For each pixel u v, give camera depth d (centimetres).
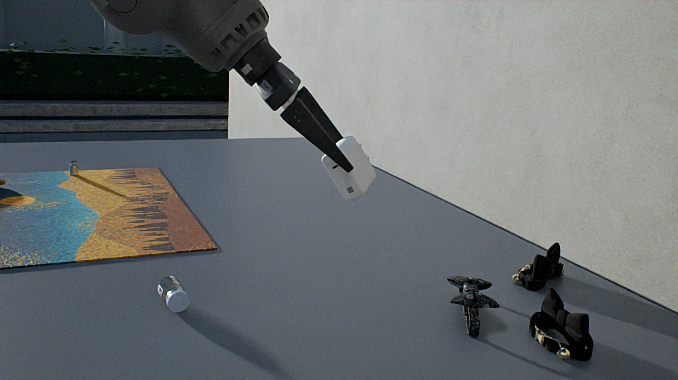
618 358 75.6
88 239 101.8
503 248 111.3
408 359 72.2
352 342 75.2
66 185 131.1
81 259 93.6
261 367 68.6
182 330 75.4
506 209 126.7
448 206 135.2
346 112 189.9
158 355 69.6
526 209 121.5
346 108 189.8
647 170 96.8
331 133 79.9
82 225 108.0
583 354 74.2
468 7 134.3
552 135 114.3
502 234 118.9
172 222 112.6
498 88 127.0
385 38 166.6
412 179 158.2
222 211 121.6
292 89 69.0
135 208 119.0
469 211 137.8
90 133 599.6
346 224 118.7
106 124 608.4
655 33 94.4
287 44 231.0
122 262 94.3
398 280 94.3
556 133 113.4
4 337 71.2
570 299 91.6
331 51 197.2
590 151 106.7
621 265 102.2
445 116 144.0
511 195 125.2
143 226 109.5
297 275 93.7
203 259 97.4
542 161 117.0
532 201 119.9
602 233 105.3
